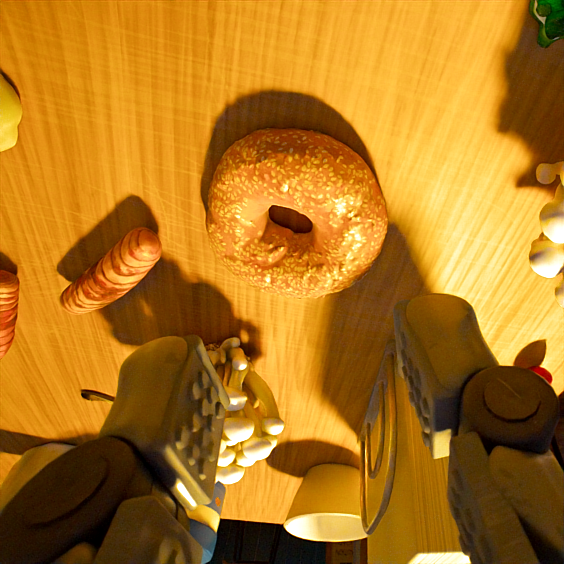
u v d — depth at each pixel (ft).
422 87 0.541
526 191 0.652
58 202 0.589
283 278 0.612
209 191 0.557
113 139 0.538
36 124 0.513
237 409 0.667
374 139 0.581
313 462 1.177
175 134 0.545
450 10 0.482
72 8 0.435
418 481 0.599
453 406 0.174
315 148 0.514
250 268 0.596
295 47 0.494
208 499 0.172
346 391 0.946
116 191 0.589
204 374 0.197
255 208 0.558
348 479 1.133
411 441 0.657
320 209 0.543
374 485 0.898
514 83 0.545
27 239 0.626
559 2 0.459
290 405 0.972
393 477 0.673
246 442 0.690
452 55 0.517
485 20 0.492
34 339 0.778
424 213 0.663
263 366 0.871
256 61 0.499
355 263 0.604
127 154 0.554
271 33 0.480
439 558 0.533
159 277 0.700
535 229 0.700
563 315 0.843
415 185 0.632
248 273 0.602
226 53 0.488
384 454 0.835
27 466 0.994
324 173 0.517
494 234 0.700
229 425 0.644
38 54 0.461
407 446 0.656
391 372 0.803
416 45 0.506
